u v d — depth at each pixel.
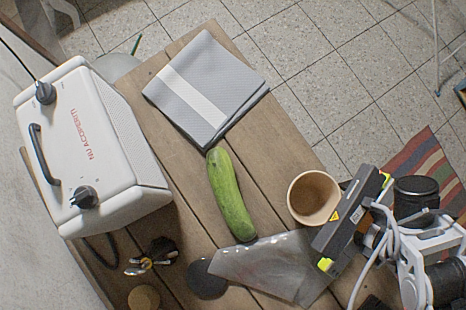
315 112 1.466
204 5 1.547
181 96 0.628
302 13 1.538
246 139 0.621
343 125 1.457
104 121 0.402
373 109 1.466
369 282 0.580
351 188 0.404
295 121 1.461
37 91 0.381
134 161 0.433
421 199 0.323
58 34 1.540
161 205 0.557
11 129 0.620
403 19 1.536
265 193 0.607
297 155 0.616
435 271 0.290
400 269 0.325
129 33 1.531
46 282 0.445
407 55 1.506
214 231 0.598
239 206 0.569
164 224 0.600
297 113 1.466
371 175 0.392
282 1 1.548
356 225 0.393
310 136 1.451
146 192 0.415
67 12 1.406
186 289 0.583
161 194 0.499
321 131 1.456
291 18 1.533
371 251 0.404
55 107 0.404
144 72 0.642
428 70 1.495
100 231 0.467
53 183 0.372
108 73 1.017
